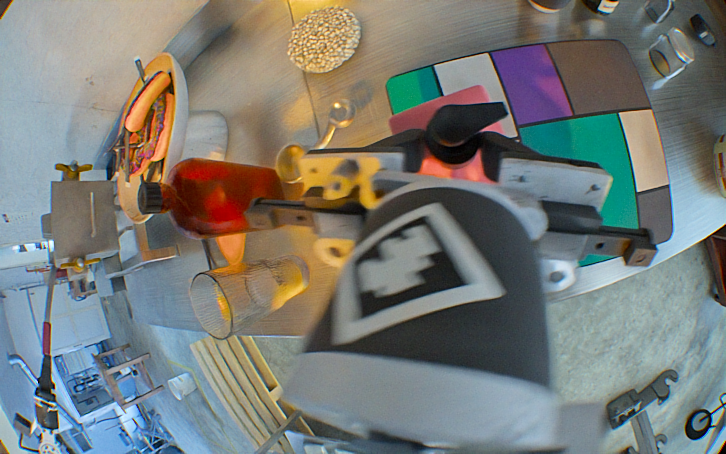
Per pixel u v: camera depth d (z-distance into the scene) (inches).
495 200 2.10
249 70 15.58
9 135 9.19
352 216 3.74
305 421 61.87
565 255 2.26
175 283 21.32
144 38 13.92
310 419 60.95
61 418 72.16
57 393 82.08
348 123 10.55
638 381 25.60
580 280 8.88
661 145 6.09
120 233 17.63
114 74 15.50
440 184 2.30
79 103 15.37
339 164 3.56
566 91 8.35
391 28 11.51
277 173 13.24
